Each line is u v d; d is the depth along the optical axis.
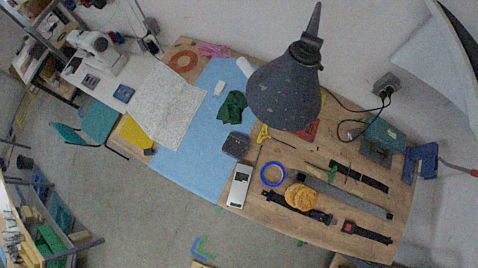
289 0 0.437
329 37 0.495
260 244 1.368
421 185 0.877
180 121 0.704
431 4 0.143
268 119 0.284
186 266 1.319
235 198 0.586
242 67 0.723
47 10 0.600
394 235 0.548
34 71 0.919
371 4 0.301
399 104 0.549
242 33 0.679
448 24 0.114
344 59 0.545
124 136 0.698
